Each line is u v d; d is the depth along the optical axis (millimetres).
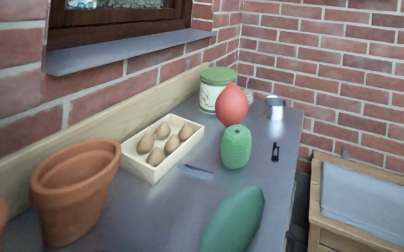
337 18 1133
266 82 1240
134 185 418
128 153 492
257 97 1252
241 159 480
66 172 361
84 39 540
